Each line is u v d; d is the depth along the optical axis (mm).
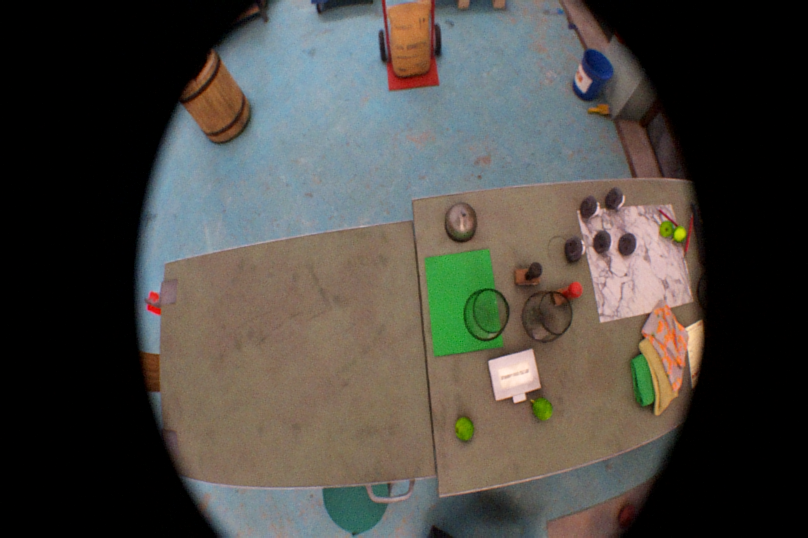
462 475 557
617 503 1337
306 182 1764
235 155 1828
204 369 615
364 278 655
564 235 659
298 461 574
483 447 567
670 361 560
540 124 1832
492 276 639
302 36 2059
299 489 1397
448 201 680
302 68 1977
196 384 608
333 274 658
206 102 1503
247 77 1987
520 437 570
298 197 1743
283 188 1760
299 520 1363
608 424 569
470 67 1941
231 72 2015
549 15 2087
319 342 626
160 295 651
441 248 656
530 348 607
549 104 1869
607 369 593
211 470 566
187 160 1843
